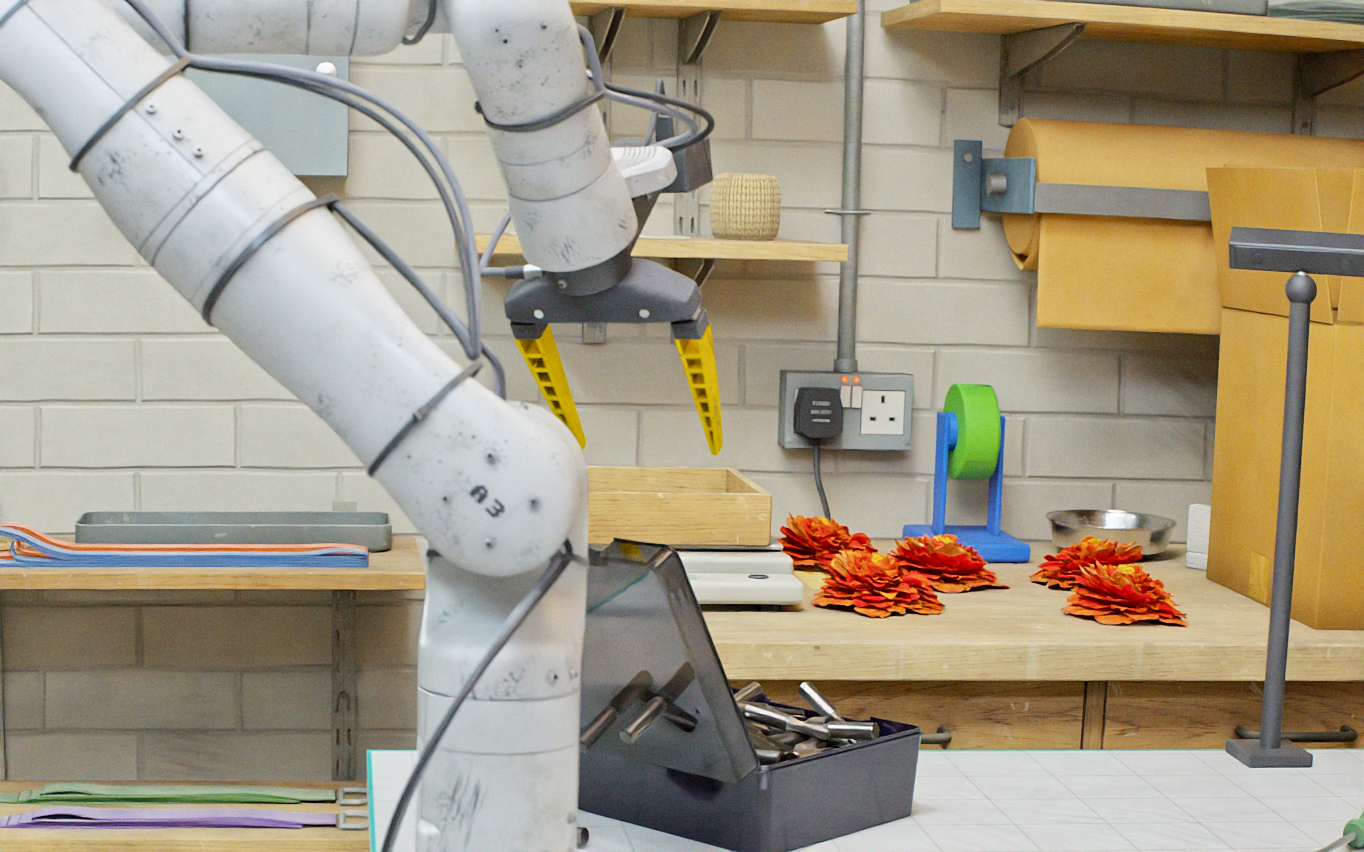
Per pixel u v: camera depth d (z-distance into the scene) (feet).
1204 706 7.171
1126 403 8.906
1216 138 8.252
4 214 8.432
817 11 7.864
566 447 4.277
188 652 8.822
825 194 8.653
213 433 8.661
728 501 7.491
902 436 8.718
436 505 4.224
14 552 7.992
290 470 8.712
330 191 8.511
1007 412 8.877
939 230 8.713
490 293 8.634
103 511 8.607
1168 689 7.150
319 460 8.713
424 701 4.413
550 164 4.651
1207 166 8.179
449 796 4.389
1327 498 7.170
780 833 5.559
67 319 8.530
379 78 8.439
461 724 4.348
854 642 6.910
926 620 7.268
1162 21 7.696
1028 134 8.238
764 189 8.193
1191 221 8.187
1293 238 6.267
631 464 8.807
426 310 8.629
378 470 4.245
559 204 4.714
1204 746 7.198
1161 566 8.452
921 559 7.865
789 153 8.611
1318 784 6.315
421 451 4.202
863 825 5.793
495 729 4.334
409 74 8.445
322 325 4.185
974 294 8.774
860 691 7.072
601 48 8.434
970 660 6.947
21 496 8.651
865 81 8.576
